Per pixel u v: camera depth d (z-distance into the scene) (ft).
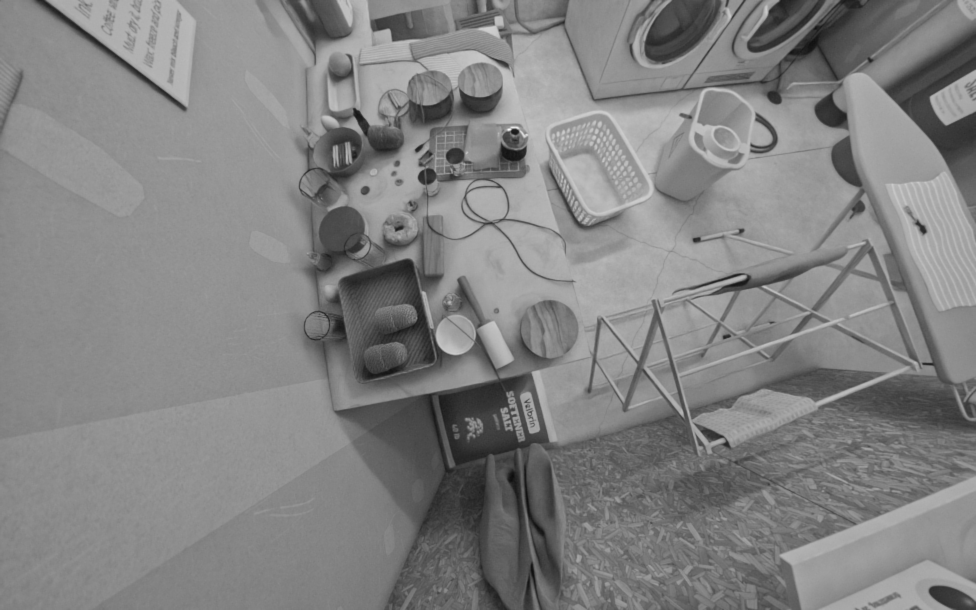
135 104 1.064
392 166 2.448
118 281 0.927
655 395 4.954
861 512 1.827
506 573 1.939
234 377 1.353
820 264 2.269
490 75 2.326
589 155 5.664
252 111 1.815
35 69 0.760
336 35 2.824
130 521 0.806
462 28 5.376
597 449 4.328
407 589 2.226
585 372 5.035
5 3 0.701
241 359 1.421
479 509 3.345
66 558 0.649
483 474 4.353
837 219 3.176
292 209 2.136
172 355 1.074
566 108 5.868
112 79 0.983
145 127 1.097
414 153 2.464
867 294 5.185
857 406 3.258
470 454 4.522
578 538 2.467
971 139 3.883
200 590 0.943
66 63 0.841
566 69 6.040
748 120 4.343
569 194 5.530
